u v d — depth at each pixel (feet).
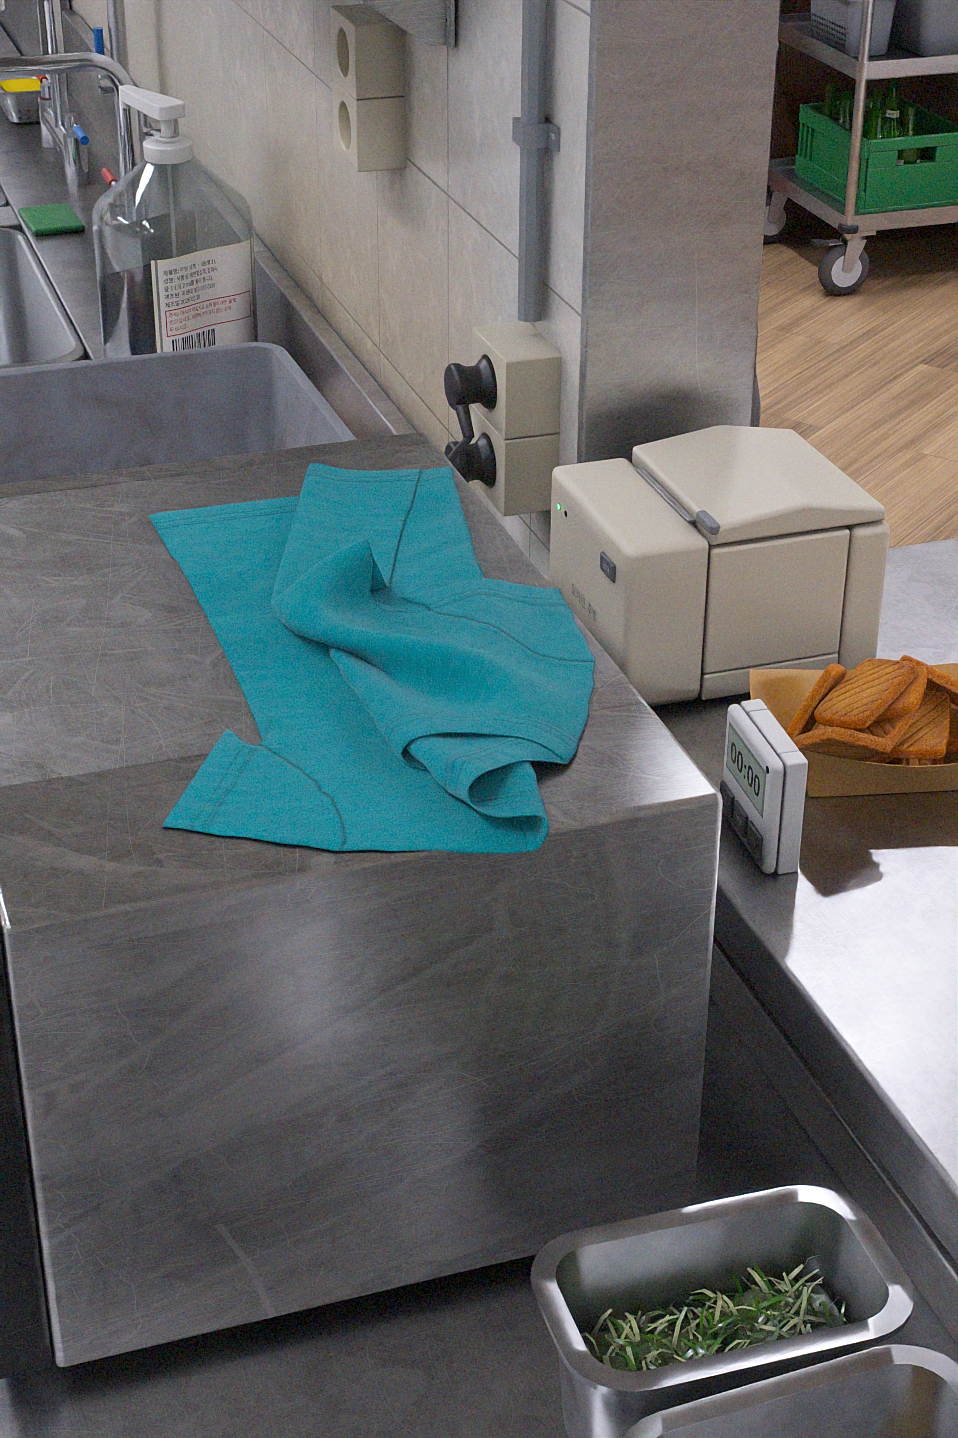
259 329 7.793
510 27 5.111
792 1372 3.347
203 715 3.803
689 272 4.931
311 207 7.129
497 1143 3.795
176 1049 3.475
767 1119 4.352
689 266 4.924
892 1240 4.016
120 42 9.065
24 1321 3.643
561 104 4.880
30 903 3.313
